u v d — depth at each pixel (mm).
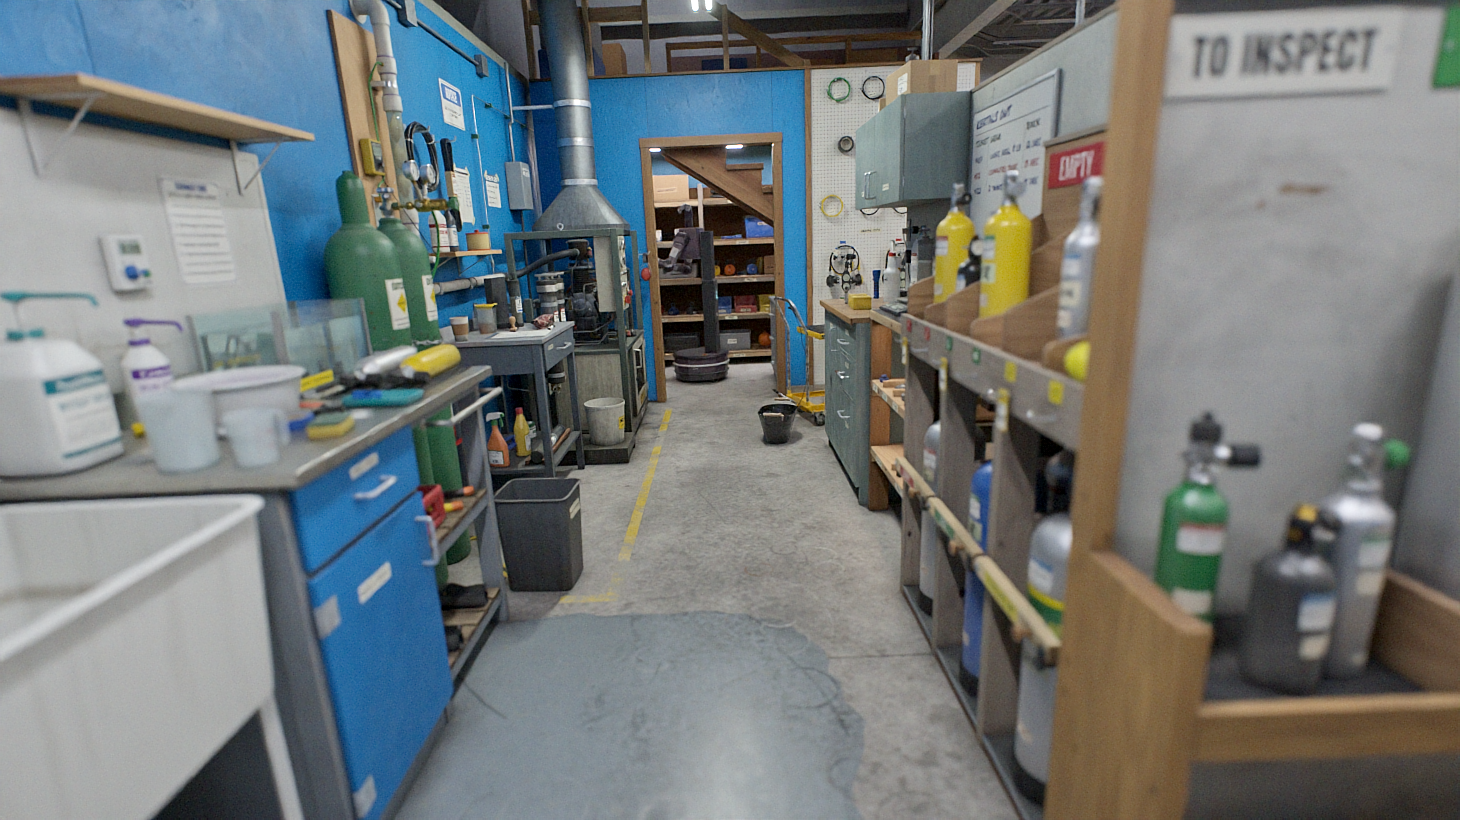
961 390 1867
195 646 1007
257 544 1148
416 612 1677
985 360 1521
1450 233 994
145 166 1663
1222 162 968
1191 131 958
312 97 2372
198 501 1157
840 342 3287
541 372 3159
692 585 2583
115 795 877
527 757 1743
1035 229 2147
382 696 1501
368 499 1477
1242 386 1049
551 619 2385
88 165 1512
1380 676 975
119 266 1549
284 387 1540
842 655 2113
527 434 3477
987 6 4929
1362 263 1004
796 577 2609
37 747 774
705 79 4968
